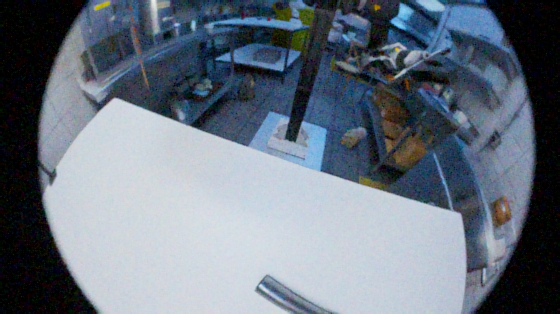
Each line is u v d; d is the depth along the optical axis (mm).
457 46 638
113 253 103
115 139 240
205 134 307
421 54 166
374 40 348
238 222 210
